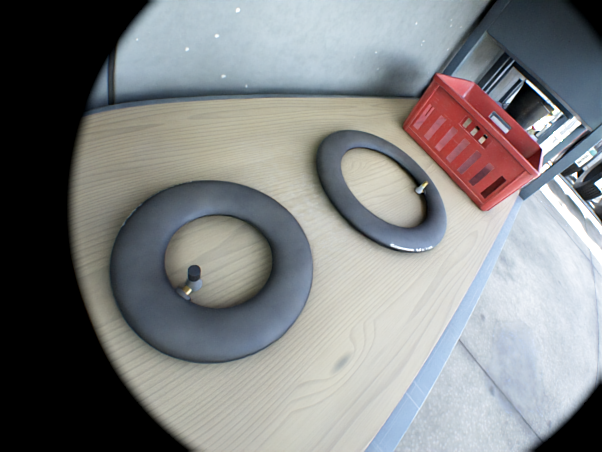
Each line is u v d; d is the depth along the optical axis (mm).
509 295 900
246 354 221
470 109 603
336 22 534
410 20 681
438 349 371
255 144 408
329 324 296
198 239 276
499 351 706
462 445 482
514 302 890
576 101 784
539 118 1618
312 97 625
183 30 348
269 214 315
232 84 492
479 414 549
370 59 715
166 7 300
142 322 188
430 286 415
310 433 219
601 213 2200
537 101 1532
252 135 416
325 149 456
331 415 237
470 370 616
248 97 500
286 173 404
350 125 598
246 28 418
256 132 425
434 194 555
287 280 277
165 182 293
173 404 180
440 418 502
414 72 937
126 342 187
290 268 287
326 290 320
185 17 334
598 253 1975
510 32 841
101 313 186
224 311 230
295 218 361
